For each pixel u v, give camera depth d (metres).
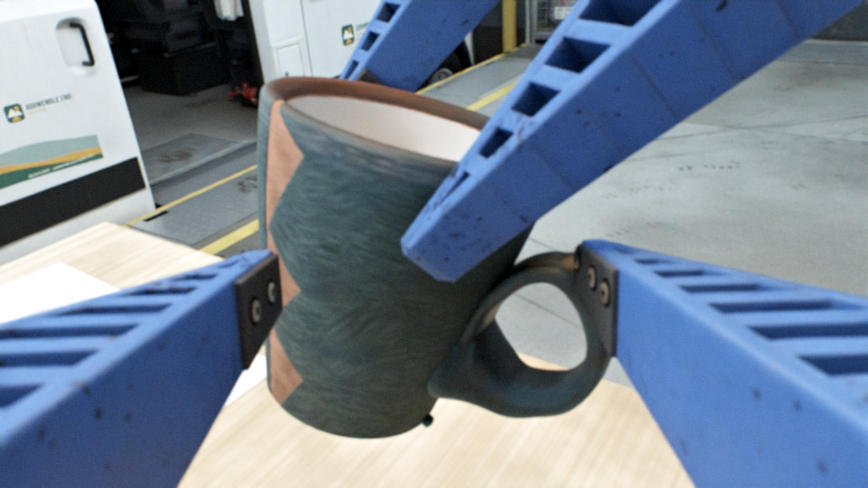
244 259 0.113
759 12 0.097
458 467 0.376
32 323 0.076
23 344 0.068
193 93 4.367
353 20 3.654
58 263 0.620
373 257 0.125
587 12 0.111
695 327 0.070
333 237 0.125
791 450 0.052
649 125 0.107
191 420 0.079
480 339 0.147
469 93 4.041
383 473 0.375
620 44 0.099
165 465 0.071
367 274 0.127
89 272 0.603
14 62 2.186
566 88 0.103
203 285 0.093
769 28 0.099
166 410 0.072
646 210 2.483
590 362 0.136
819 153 2.884
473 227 0.113
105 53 2.430
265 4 3.122
